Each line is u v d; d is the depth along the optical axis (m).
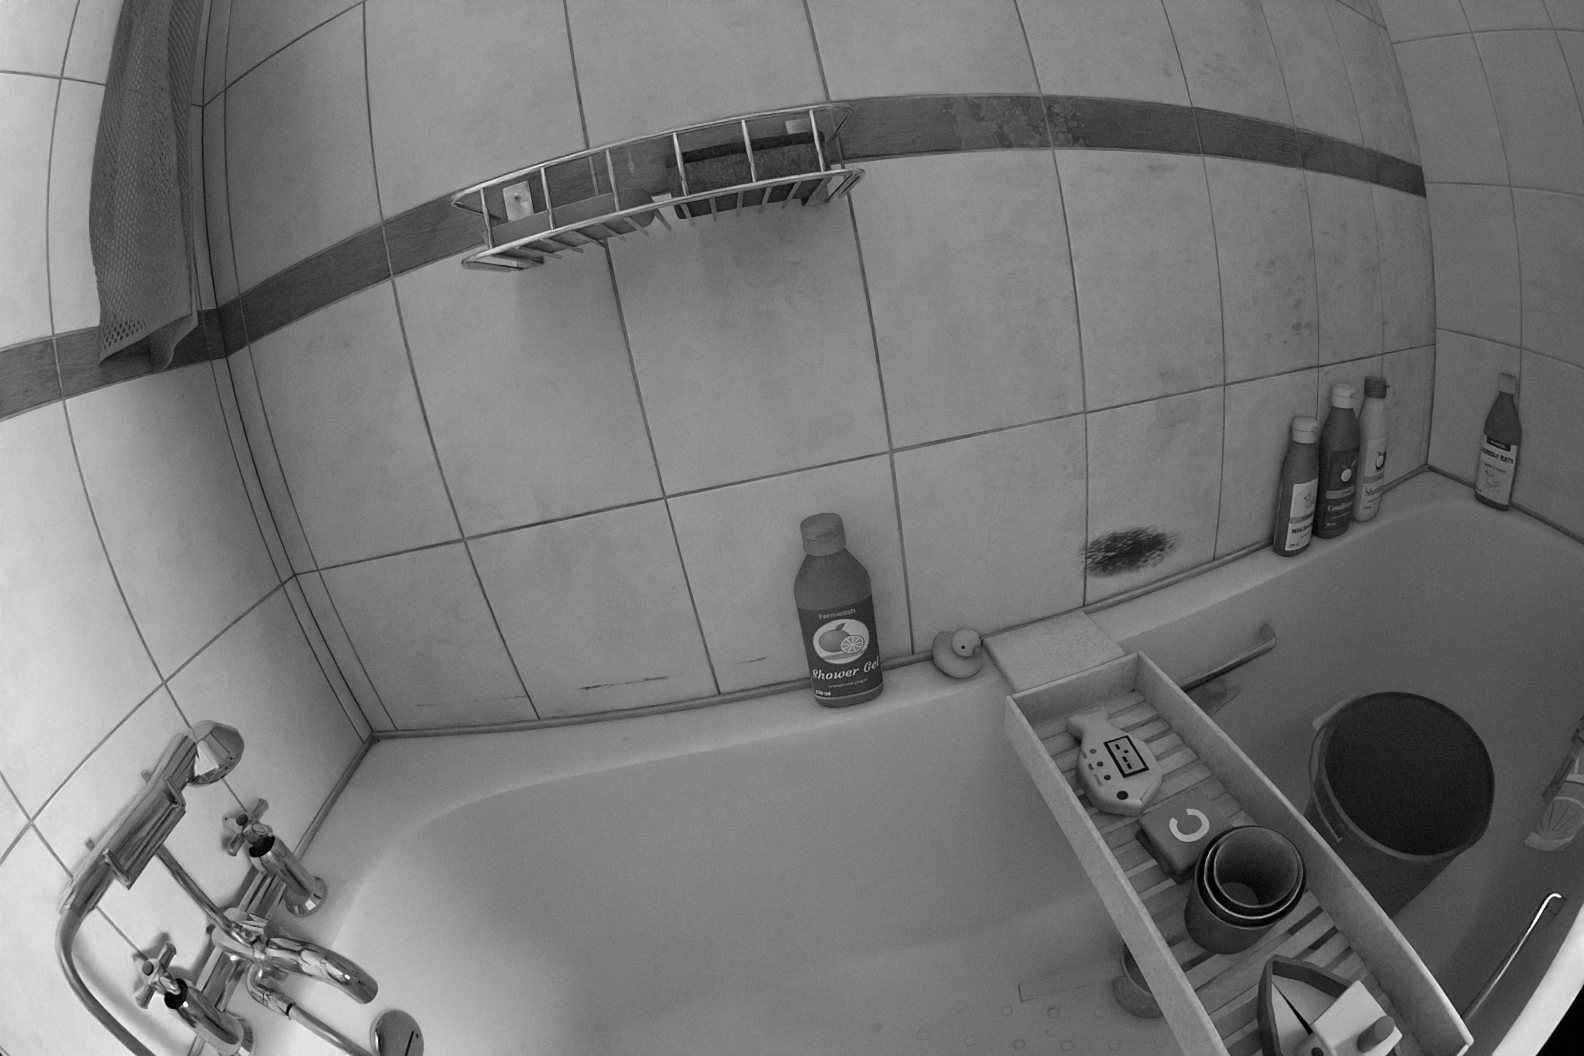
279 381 0.451
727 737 0.523
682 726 0.547
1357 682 0.573
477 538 0.516
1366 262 0.481
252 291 0.421
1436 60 0.284
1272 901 0.194
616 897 0.537
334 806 0.452
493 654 0.552
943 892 0.589
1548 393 0.278
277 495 0.485
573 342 0.470
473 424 0.483
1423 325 0.513
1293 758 0.592
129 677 0.257
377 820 0.437
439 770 0.512
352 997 0.223
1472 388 0.452
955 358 0.495
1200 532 0.572
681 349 0.479
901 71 0.417
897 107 0.427
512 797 0.488
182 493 0.362
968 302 0.481
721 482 0.514
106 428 0.270
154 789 0.217
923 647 0.581
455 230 0.432
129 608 0.275
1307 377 0.524
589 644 0.554
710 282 0.464
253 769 0.369
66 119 0.155
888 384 0.499
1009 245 0.468
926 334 0.488
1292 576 0.528
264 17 0.324
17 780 0.104
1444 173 0.384
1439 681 0.478
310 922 0.303
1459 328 0.457
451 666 0.554
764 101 0.421
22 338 0.166
